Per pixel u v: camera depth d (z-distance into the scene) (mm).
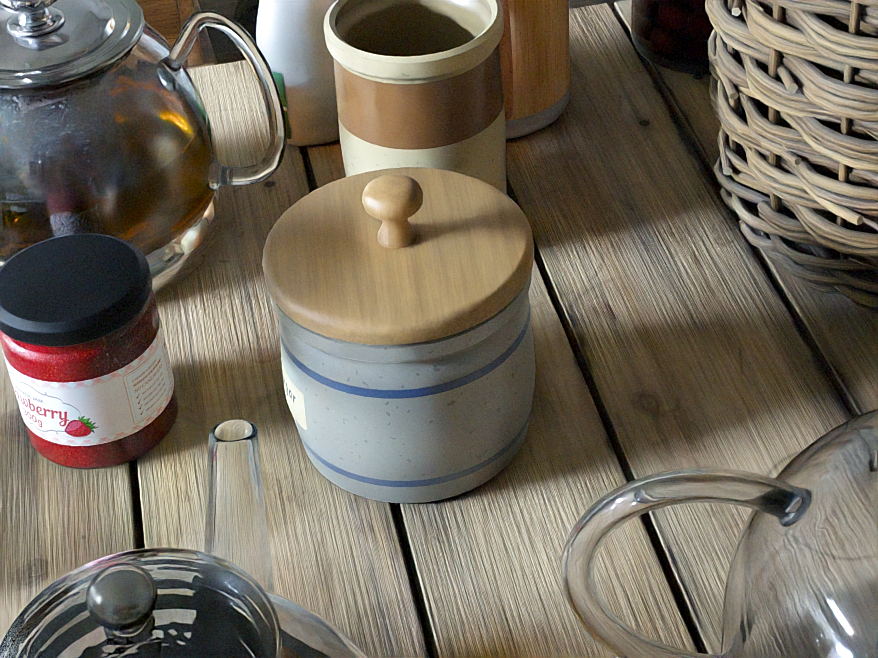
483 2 766
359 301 628
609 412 720
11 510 697
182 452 718
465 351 639
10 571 671
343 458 671
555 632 629
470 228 658
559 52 868
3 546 682
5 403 750
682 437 705
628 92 915
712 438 703
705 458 695
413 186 641
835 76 690
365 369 637
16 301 675
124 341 679
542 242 816
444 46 798
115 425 697
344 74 749
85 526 688
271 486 698
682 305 772
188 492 699
